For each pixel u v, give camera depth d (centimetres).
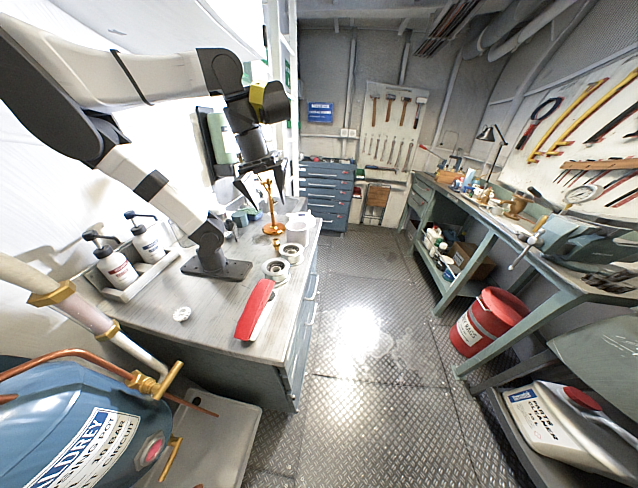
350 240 230.7
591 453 48.4
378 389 97.2
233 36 29.2
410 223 226.5
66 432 14.0
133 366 44.8
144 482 37.4
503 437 73.9
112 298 35.3
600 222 73.3
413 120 168.5
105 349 37.2
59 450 13.8
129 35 28.1
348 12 100.6
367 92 159.7
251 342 31.2
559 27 94.9
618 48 80.0
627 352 41.0
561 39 96.1
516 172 113.4
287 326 34.1
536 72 103.5
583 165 74.3
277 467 68.5
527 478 64.3
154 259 43.8
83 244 31.5
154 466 39.8
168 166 50.3
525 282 103.2
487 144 152.3
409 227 229.2
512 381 95.0
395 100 159.8
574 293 48.3
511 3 87.8
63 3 25.0
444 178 152.3
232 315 35.5
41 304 14.6
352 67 149.1
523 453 58.7
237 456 44.3
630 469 46.2
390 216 254.9
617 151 69.1
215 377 52.5
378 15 101.0
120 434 18.2
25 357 25.7
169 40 29.1
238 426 50.5
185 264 46.2
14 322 24.4
